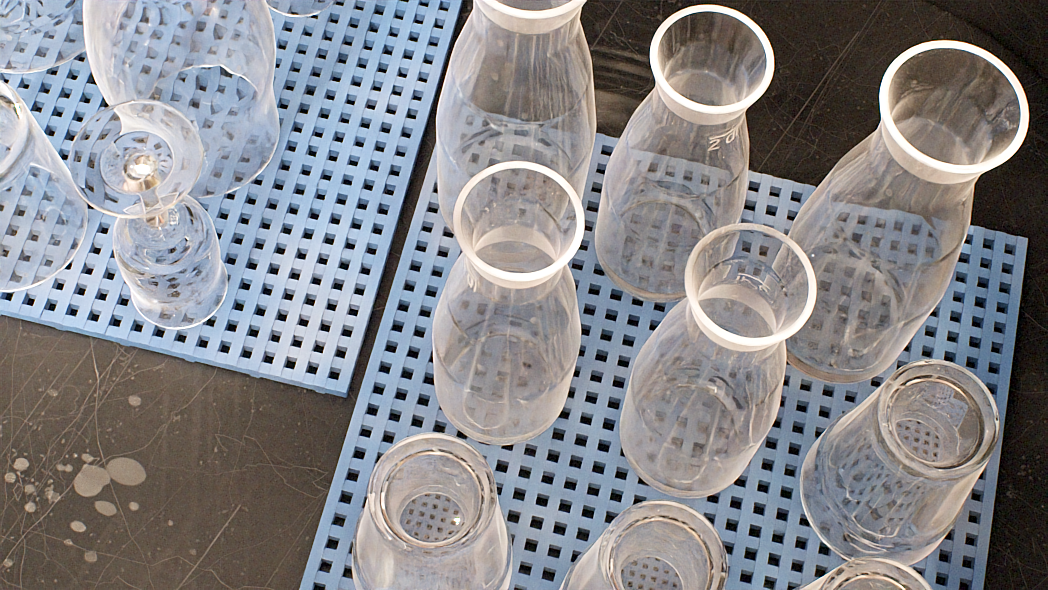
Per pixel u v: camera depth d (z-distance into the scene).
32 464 0.667
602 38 0.765
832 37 0.772
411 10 0.755
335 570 0.647
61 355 0.687
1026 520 0.679
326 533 0.652
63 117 0.723
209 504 0.664
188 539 0.658
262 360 0.683
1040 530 0.678
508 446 0.681
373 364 0.683
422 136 0.732
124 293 0.691
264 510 0.664
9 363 0.684
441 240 0.708
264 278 0.696
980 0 0.766
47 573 0.649
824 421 0.684
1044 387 0.704
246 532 0.660
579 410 0.679
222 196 0.711
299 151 0.722
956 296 0.716
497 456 0.669
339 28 0.749
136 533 0.658
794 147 0.746
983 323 0.705
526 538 0.658
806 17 0.775
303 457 0.674
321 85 0.736
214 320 0.697
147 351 0.689
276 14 0.750
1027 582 0.669
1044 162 0.750
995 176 0.746
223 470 0.670
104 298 0.698
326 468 0.673
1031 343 0.712
